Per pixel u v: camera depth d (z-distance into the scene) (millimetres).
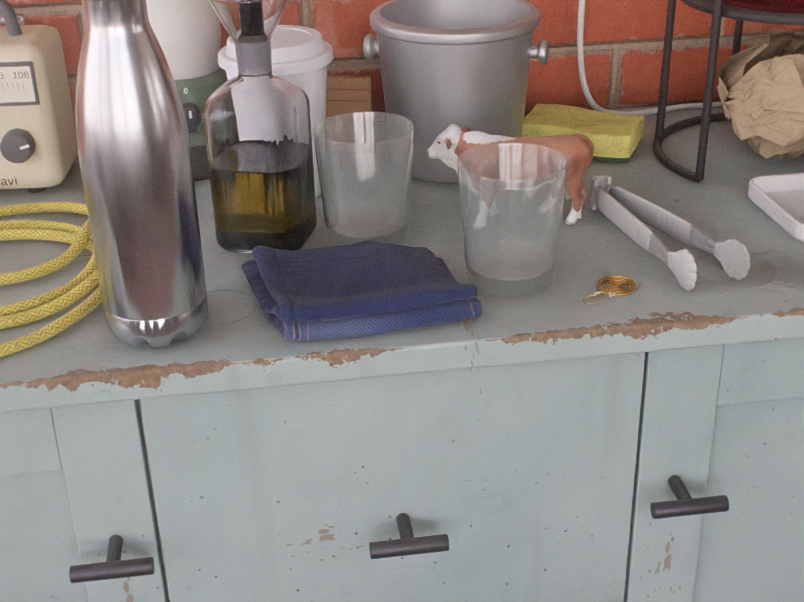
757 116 995
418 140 1010
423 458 822
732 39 1192
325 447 807
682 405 833
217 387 759
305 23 1124
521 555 876
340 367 765
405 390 794
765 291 823
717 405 847
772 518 905
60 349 774
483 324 790
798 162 1048
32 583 835
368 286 807
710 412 839
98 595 838
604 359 805
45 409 762
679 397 829
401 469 824
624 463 850
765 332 799
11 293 851
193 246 753
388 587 873
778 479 887
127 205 715
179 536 824
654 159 1064
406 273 823
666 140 1109
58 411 764
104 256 740
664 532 886
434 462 825
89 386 745
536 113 1106
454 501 844
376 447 812
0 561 822
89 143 704
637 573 901
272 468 808
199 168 1035
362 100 1074
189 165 735
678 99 1211
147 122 697
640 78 1194
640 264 868
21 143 975
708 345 798
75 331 796
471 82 971
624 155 1054
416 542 811
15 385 738
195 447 792
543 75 1178
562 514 864
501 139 909
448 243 910
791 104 986
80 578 781
